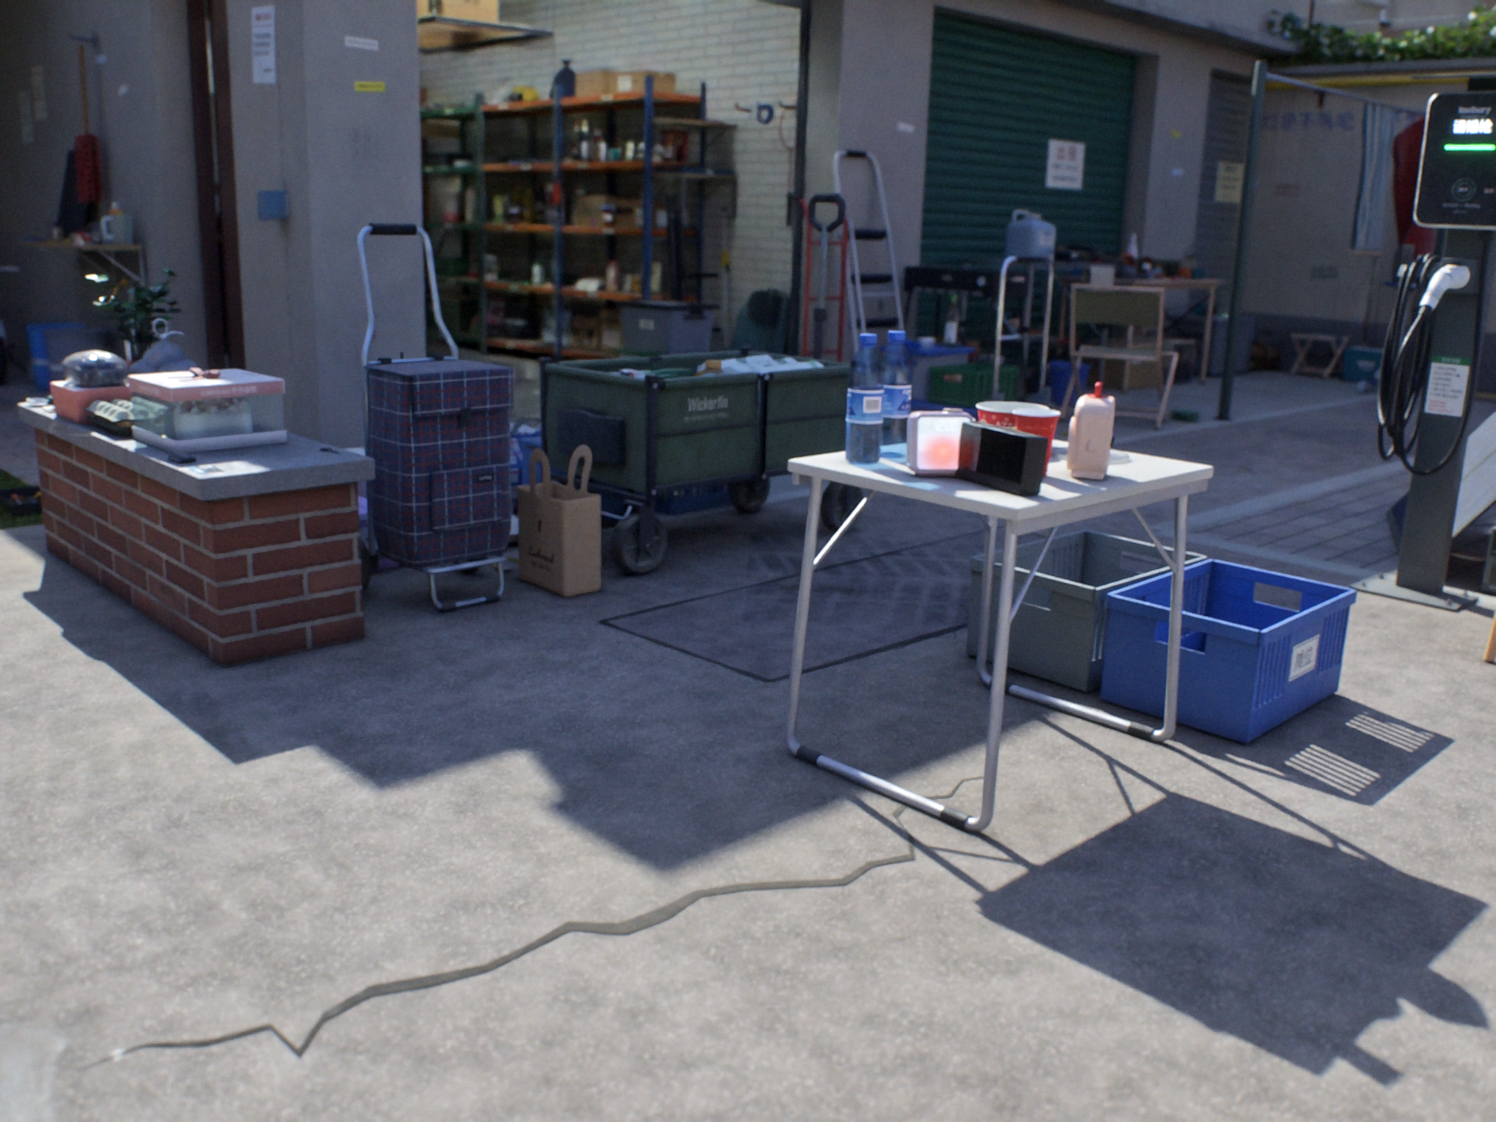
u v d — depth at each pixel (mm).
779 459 3911
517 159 9248
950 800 2267
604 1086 1486
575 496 3515
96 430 3202
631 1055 1544
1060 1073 1530
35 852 1975
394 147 5182
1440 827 2201
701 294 8229
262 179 5269
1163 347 8663
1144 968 1757
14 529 3960
